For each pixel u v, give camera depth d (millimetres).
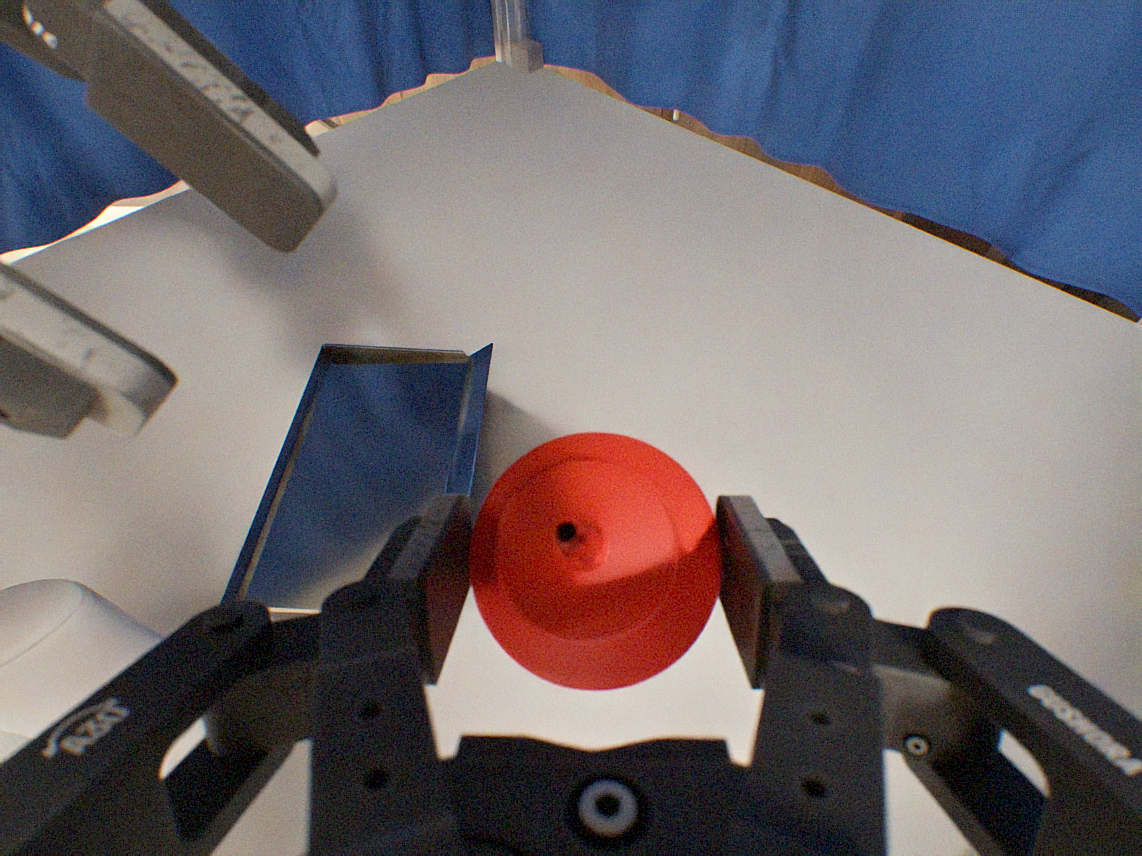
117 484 519
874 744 59
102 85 95
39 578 467
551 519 120
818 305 647
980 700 76
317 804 54
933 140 679
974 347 608
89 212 747
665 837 57
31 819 58
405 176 809
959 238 913
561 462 123
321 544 480
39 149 678
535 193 782
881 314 638
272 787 381
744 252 704
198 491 514
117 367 78
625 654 120
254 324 638
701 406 565
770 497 505
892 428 547
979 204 696
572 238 723
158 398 82
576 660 121
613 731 399
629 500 118
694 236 723
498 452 535
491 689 415
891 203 748
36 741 67
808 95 750
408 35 909
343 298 661
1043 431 544
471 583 131
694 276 678
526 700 411
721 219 743
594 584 115
